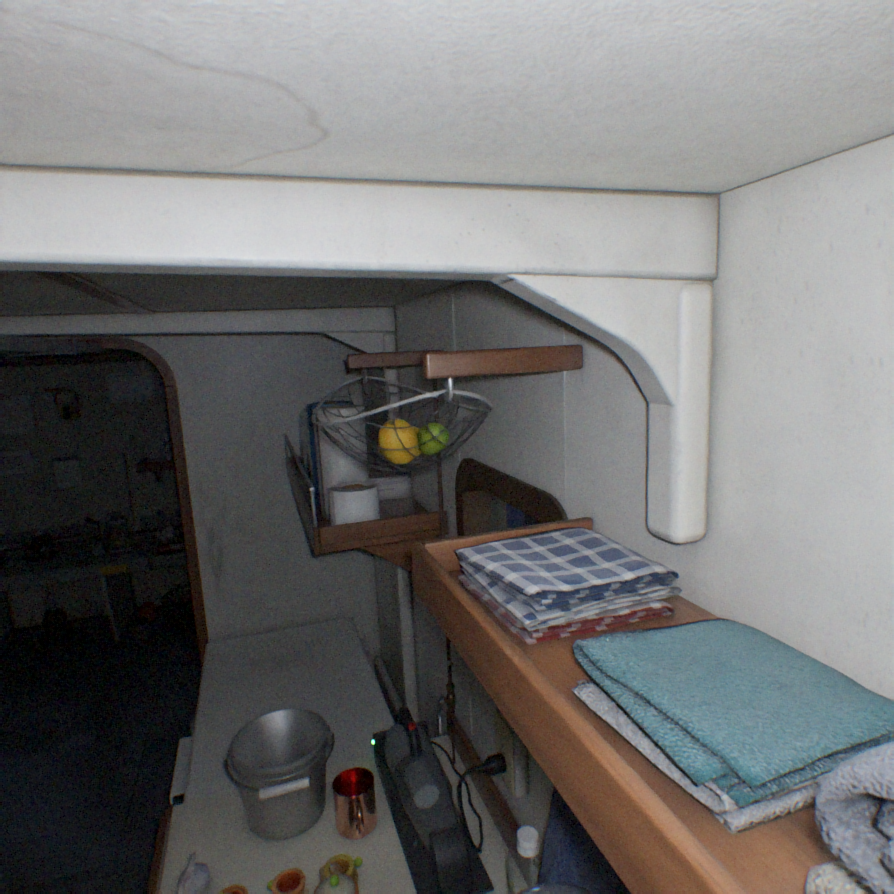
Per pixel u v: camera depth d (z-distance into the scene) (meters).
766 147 0.377
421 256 0.419
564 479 0.793
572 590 0.509
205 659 1.971
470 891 1.021
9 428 3.989
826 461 0.425
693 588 0.573
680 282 0.497
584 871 0.661
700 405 0.515
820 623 0.443
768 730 0.333
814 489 0.437
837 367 0.410
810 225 0.419
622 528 0.676
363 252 0.406
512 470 0.953
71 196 0.348
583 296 0.470
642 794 0.283
